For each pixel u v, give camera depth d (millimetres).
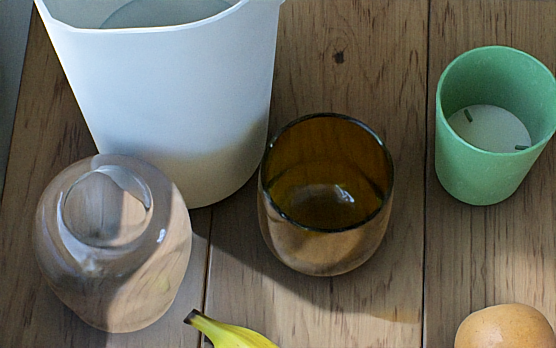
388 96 948
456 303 885
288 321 878
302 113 941
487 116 908
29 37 964
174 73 744
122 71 740
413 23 973
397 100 947
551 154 931
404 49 964
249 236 902
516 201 916
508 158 835
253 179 920
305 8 977
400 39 967
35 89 946
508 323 818
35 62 955
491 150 898
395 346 872
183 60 733
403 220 909
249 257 896
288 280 890
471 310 883
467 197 903
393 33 969
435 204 914
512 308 827
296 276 891
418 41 967
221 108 796
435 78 954
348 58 960
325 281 890
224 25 716
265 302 883
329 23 972
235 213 909
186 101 774
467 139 901
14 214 907
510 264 897
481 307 884
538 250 901
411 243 902
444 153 872
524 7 980
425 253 900
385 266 895
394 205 913
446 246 901
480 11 978
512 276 893
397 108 944
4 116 1106
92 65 736
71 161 924
